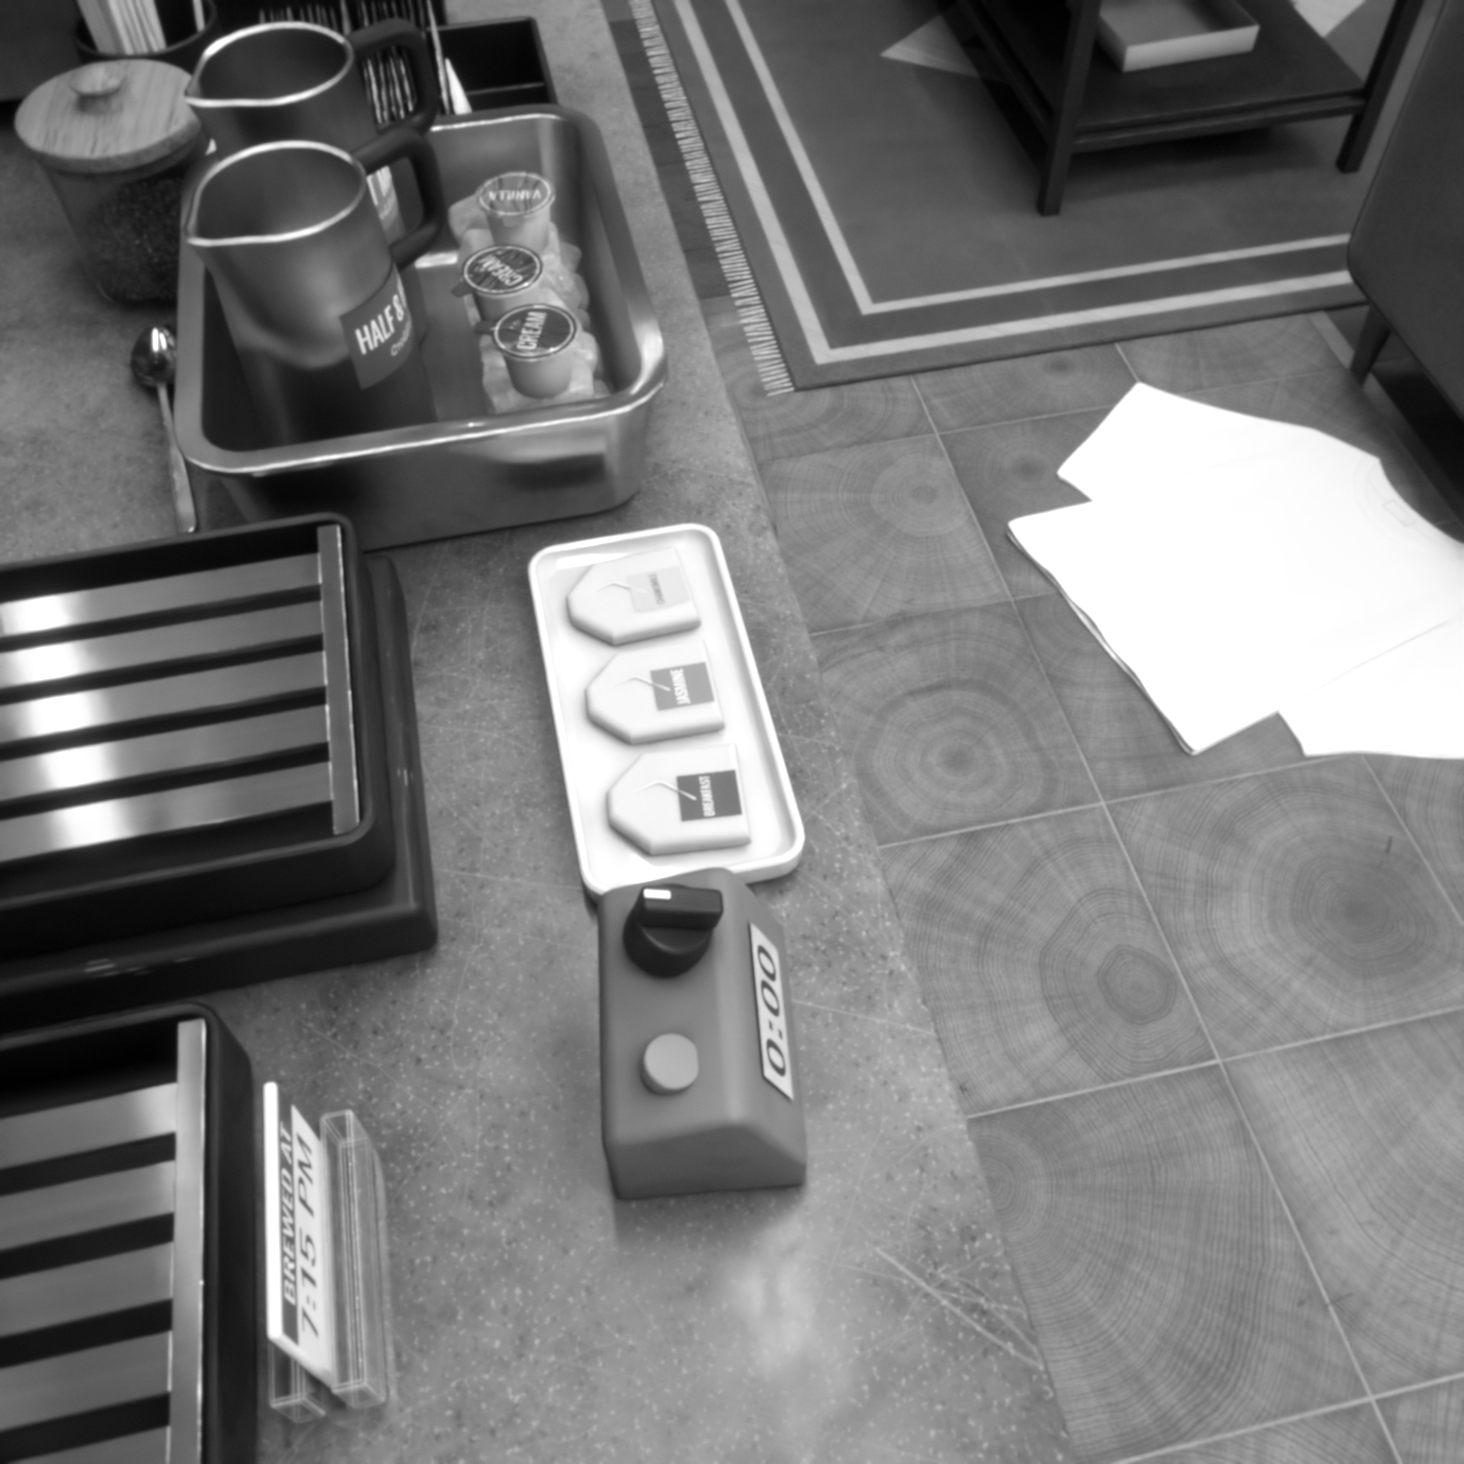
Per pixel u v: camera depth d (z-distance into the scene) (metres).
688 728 0.517
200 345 0.565
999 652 1.712
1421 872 1.520
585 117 0.663
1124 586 1.763
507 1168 0.433
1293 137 2.373
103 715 0.463
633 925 0.402
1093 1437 1.193
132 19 0.676
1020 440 1.939
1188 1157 1.336
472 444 0.546
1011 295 2.124
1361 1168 1.328
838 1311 0.406
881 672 1.696
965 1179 0.429
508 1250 0.418
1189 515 1.839
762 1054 0.403
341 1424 0.390
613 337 0.627
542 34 0.848
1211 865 1.528
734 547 0.590
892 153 2.359
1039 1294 1.263
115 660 0.477
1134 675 1.683
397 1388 0.396
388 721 0.500
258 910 0.451
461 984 0.470
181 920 0.443
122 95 0.635
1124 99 2.194
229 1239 0.393
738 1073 0.388
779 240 2.215
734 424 0.637
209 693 0.468
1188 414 1.959
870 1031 0.458
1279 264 2.162
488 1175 0.432
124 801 0.442
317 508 0.557
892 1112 0.442
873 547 1.820
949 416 1.971
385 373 0.551
